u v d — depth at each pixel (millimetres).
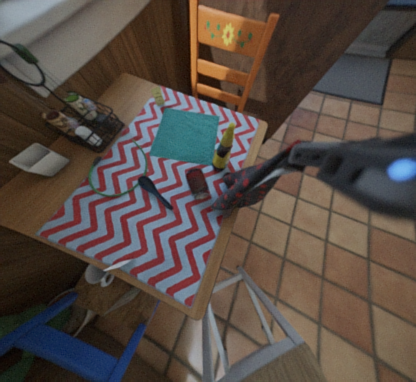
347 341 884
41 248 607
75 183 398
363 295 956
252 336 869
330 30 624
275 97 917
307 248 1037
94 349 427
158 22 677
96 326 878
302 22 632
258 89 917
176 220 365
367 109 1502
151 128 469
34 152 385
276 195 1174
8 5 359
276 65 777
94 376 384
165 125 473
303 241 1053
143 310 537
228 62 858
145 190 393
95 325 880
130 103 505
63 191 389
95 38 477
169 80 897
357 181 63
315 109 1507
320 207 1150
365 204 55
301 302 929
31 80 390
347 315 918
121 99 510
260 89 912
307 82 788
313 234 1074
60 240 347
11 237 504
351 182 64
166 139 453
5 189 389
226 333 871
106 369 399
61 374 673
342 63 1726
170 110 496
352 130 1413
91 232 353
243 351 847
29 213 369
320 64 713
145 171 406
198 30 588
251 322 889
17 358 674
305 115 1481
